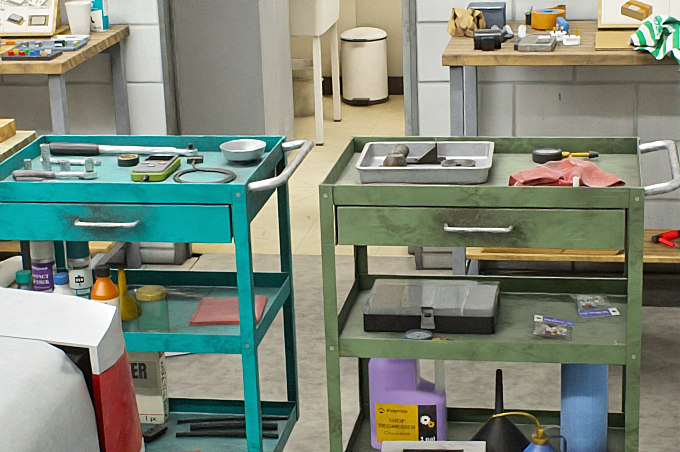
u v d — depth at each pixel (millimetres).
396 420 3560
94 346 1921
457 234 3139
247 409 3339
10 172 3489
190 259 5495
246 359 3303
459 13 4689
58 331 1954
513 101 5060
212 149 3632
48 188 3263
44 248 3521
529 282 3601
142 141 3655
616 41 4492
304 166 6733
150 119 5287
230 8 6264
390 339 3238
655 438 3907
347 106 7903
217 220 3218
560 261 5197
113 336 1976
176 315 3548
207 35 6314
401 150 3391
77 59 4665
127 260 5374
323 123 7542
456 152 3481
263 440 3678
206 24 6301
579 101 5022
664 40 4350
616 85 4987
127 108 5231
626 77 4973
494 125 5093
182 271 3740
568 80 5008
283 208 3651
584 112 5030
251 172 3438
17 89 5336
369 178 3296
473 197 3113
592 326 3382
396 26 8036
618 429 3665
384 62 7904
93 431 1931
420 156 3493
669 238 4890
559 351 3182
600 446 3511
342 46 7894
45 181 3387
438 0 4998
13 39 4967
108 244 5074
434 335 3363
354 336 3375
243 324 3280
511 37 4567
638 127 5016
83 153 3637
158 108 5270
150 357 3742
